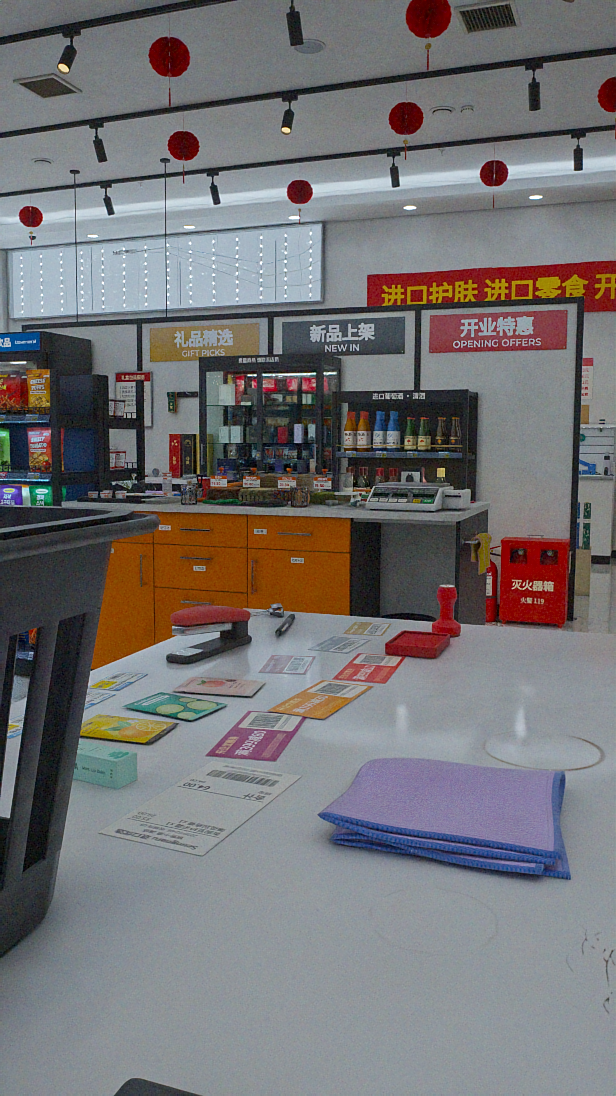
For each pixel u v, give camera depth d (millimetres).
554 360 5788
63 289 11118
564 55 5991
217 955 450
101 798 650
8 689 519
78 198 9662
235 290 10331
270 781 684
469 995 417
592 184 8364
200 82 6527
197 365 6664
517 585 5731
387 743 773
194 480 6329
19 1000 411
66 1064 368
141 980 428
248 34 5746
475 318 5928
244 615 1150
